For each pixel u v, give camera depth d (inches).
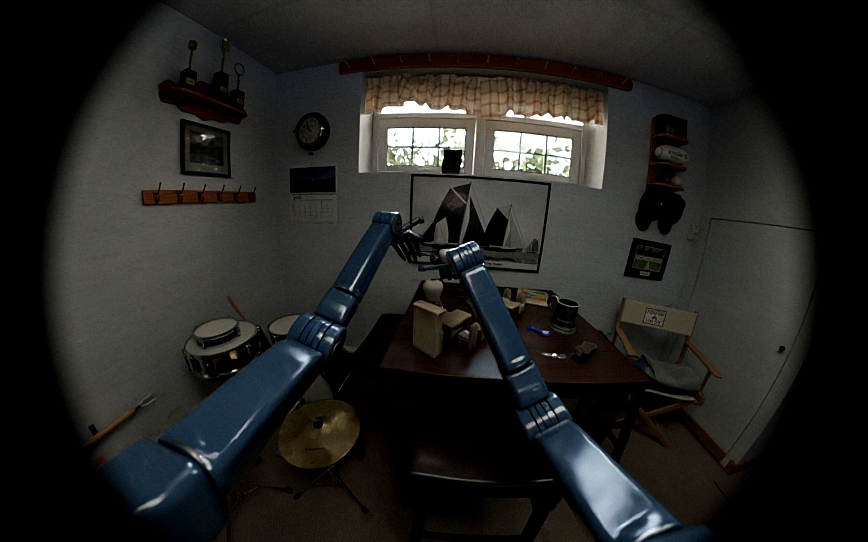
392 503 32.98
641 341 58.09
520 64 43.40
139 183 24.63
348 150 54.01
